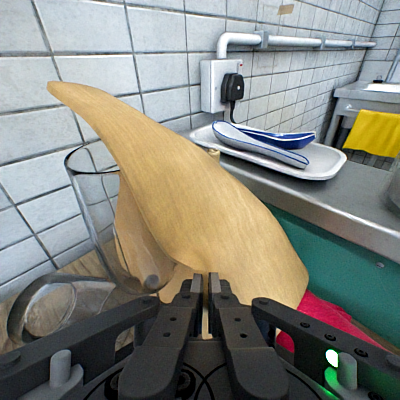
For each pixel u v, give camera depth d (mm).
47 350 65
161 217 118
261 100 565
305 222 244
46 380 62
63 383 62
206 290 134
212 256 157
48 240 303
